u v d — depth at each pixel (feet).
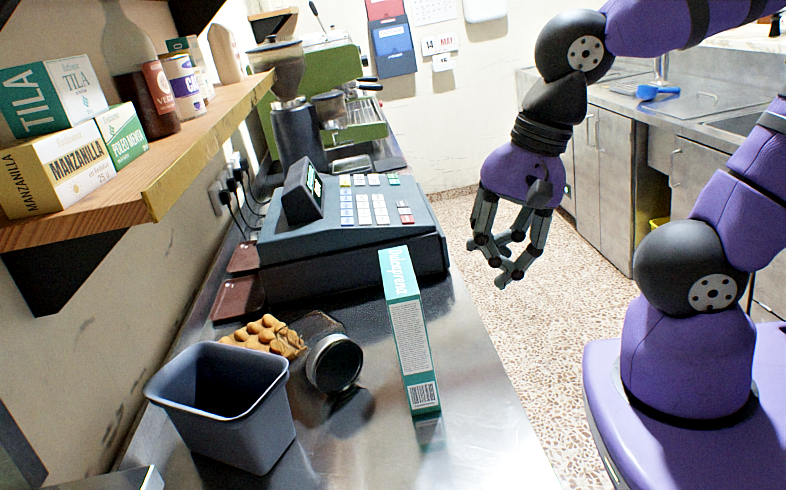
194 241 4.161
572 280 8.602
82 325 2.472
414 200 4.178
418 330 2.394
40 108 1.848
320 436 2.598
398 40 11.009
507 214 11.448
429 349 2.443
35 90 1.823
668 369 1.906
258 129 7.744
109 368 2.618
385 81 11.663
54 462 2.098
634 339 2.056
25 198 1.763
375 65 11.504
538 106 1.617
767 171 1.655
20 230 1.735
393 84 11.705
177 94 3.115
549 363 6.910
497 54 11.630
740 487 1.698
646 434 1.949
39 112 1.853
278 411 2.455
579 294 8.205
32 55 2.527
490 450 2.328
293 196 3.748
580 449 5.609
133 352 2.880
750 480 1.713
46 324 2.223
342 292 3.825
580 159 9.159
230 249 4.840
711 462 1.797
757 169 1.679
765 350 2.219
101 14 3.364
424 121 12.109
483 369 2.819
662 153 6.886
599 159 8.411
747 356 1.847
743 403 1.946
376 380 2.902
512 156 1.724
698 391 1.889
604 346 2.429
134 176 2.059
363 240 3.703
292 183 3.884
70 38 2.915
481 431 2.435
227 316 3.851
